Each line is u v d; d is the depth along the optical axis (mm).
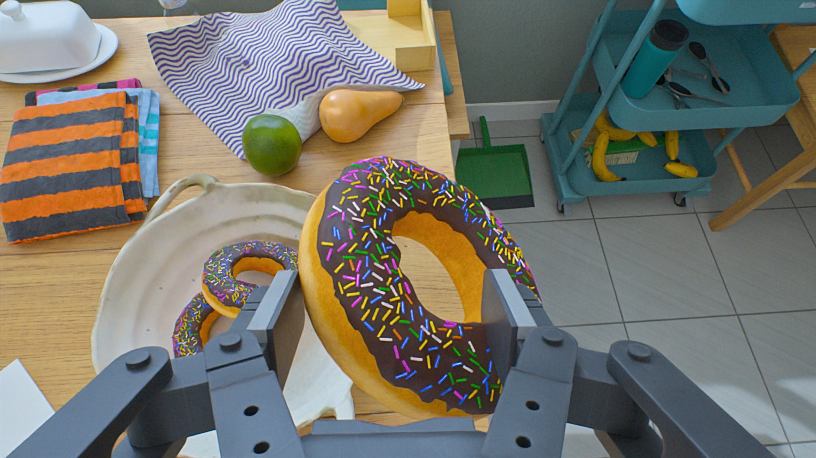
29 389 445
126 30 676
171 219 460
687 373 1195
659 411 87
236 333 106
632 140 1385
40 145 521
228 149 582
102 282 498
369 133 597
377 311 126
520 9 1182
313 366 444
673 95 1075
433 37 617
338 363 134
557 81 1431
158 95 603
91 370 456
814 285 1313
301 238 147
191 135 591
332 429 83
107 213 510
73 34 591
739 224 1401
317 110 567
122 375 94
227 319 467
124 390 90
